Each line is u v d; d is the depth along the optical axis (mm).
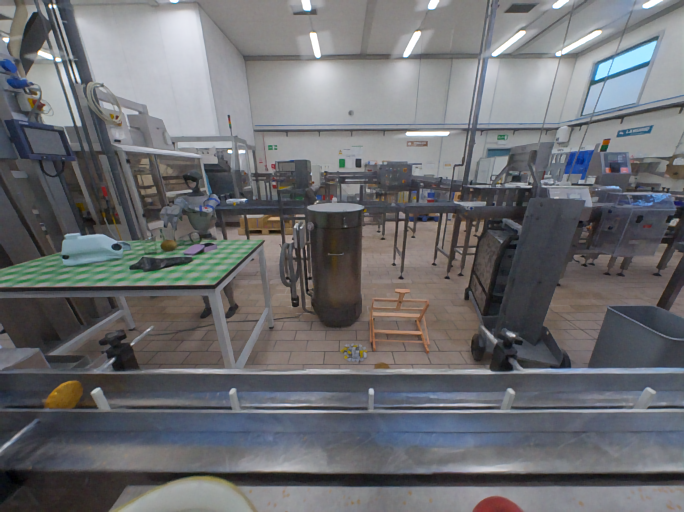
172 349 1771
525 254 1514
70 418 361
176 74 5619
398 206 2703
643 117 5887
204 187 3413
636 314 1400
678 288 1351
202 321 2105
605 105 6818
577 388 430
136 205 2293
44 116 8239
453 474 318
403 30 6248
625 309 1390
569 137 7844
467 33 6395
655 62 5646
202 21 5356
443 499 291
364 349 1753
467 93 7939
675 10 5288
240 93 7336
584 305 2313
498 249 1739
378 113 8161
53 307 1800
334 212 1638
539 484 325
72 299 1911
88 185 2260
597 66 7007
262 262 1785
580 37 6592
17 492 326
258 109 8137
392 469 321
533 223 1444
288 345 1806
